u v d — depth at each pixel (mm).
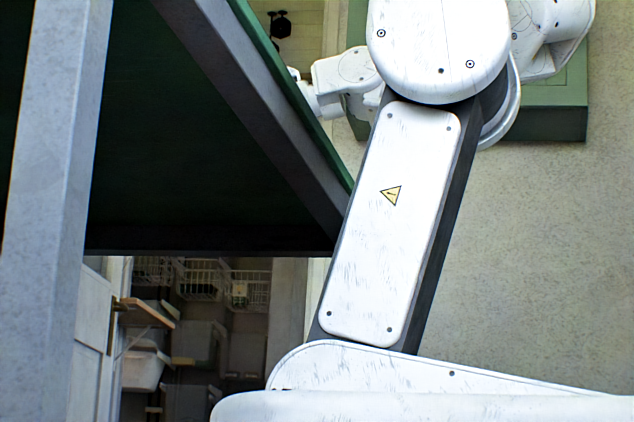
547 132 3037
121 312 4353
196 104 1592
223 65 1341
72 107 910
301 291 5692
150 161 1831
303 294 5738
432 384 1245
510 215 3063
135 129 1698
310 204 1833
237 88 1404
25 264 882
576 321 2960
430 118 1369
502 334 2983
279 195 1960
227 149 1758
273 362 5433
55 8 937
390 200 1351
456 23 1336
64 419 887
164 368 5869
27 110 917
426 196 1344
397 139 1370
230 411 1148
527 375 2945
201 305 5924
